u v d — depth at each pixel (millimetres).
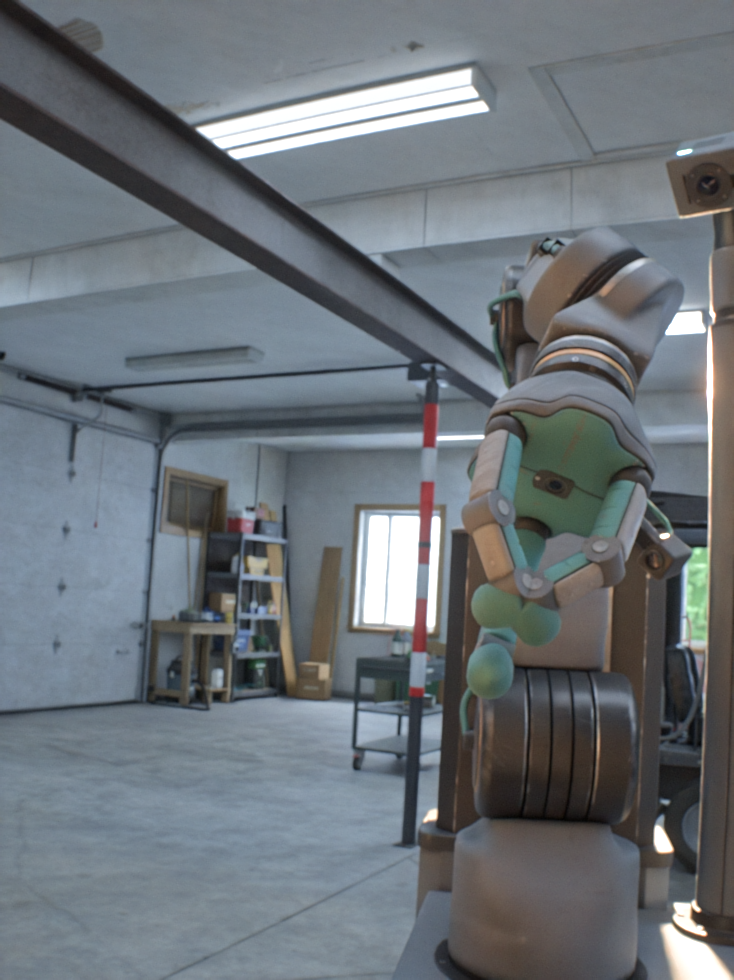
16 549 8125
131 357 7619
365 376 7877
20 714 8036
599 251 544
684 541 5889
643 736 875
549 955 631
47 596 8444
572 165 3824
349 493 11768
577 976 629
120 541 9338
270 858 4177
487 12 2860
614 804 666
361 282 4177
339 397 8760
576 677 706
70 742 6844
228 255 4599
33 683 8264
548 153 3777
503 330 851
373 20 2942
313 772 6377
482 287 5486
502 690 413
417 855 4374
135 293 4978
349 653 11448
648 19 2826
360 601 11592
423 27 2964
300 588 11891
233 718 8885
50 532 8493
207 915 3351
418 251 4167
